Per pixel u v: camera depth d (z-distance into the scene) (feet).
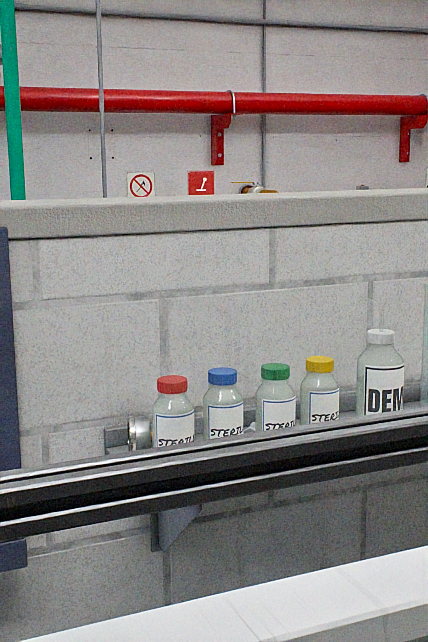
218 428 4.042
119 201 4.275
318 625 0.954
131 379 4.384
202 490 1.637
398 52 16.138
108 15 13.796
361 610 0.984
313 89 15.551
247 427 4.665
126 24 13.940
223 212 4.401
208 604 0.999
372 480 5.155
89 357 4.268
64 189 14.019
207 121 14.823
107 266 4.219
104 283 4.229
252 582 4.931
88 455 4.365
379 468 1.801
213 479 1.668
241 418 4.089
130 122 14.266
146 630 0.946
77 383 4.268
